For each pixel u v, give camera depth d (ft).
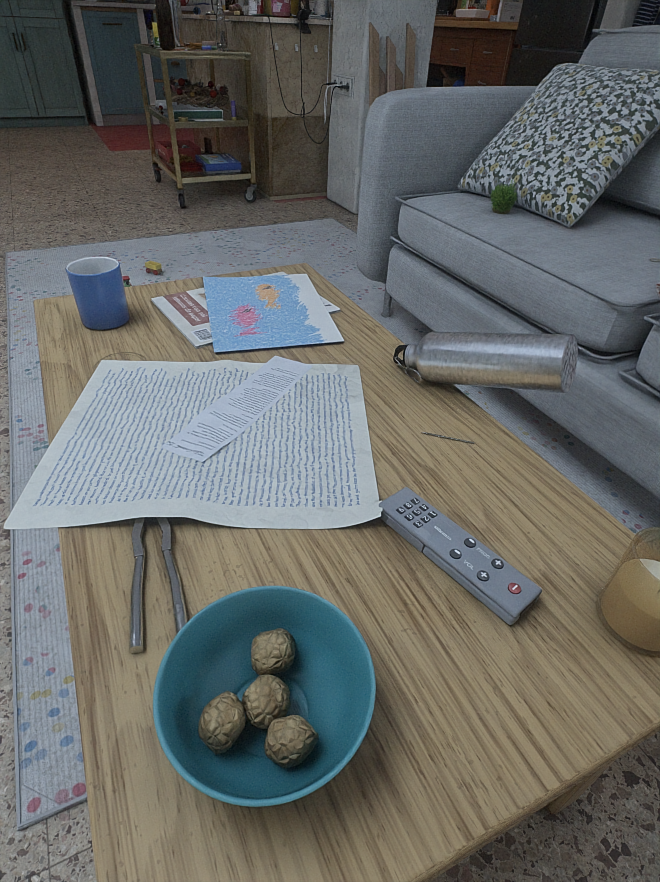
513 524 1.816
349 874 1.052
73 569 1.608
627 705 1.337
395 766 1.209
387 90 8.302
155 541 1.704
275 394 2.391
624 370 3.333
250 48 9.149
